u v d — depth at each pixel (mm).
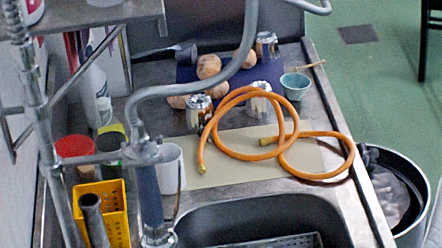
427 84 3864
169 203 1934
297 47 2464
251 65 2354
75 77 1429
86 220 1585
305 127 2133
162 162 1177
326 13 2441
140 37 2441
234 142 2105
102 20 1314
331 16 4474
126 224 1701
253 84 2174
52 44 2147
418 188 2552
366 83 3913
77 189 1754
